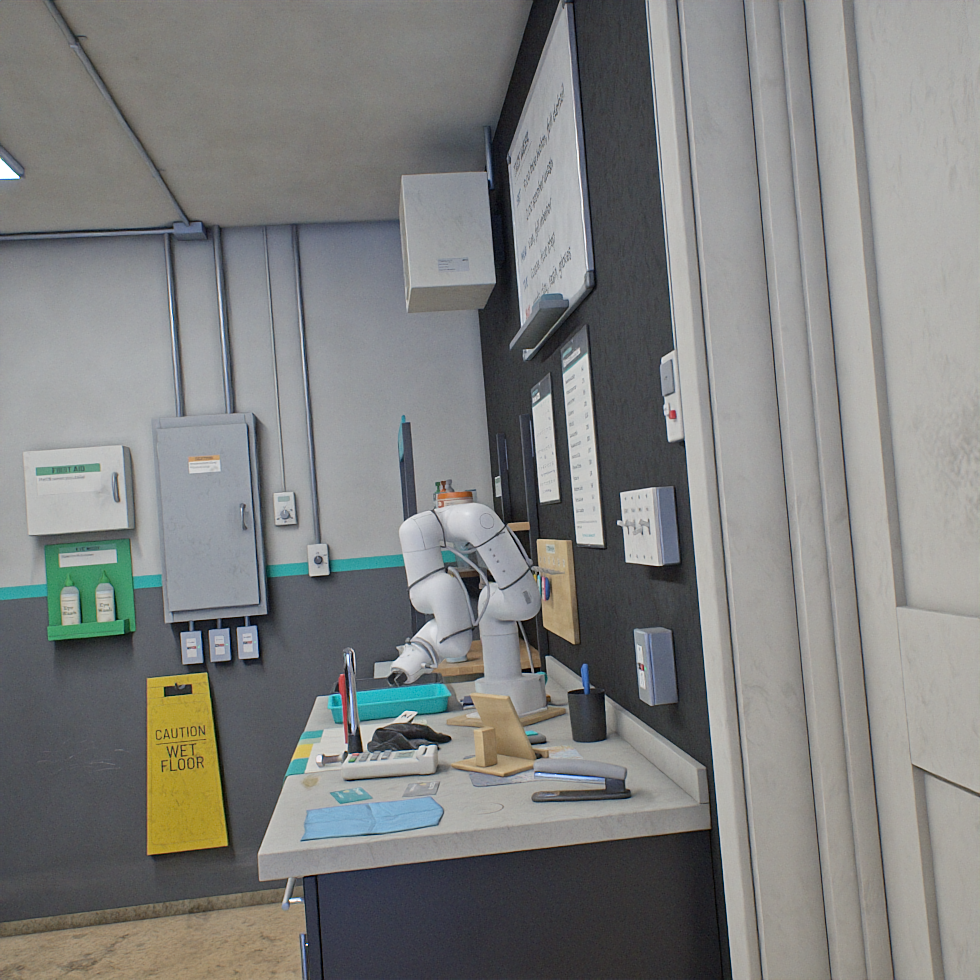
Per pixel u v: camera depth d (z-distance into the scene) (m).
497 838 1.501
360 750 2.063
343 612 4.006
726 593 1.377
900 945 1.296
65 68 2.619
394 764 1.843
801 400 1.350
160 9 2.369
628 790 1.607
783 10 1.358
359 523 4.027
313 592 3.997
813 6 1.339
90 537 3.918
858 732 1.327
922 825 1.231
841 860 1.330
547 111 2.320
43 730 3.870
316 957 1.478
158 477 3.871
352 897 1.485
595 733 2.003
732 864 1.385
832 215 1.326
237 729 3.945
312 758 2.056
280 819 1.633
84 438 3.931
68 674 3.888
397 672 2.154
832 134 1.311
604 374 2.006
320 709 2.638
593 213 1.998
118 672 3.907
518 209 2.834
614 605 2.072
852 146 1.261
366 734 2.255
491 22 2.547
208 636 3.948
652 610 1.780
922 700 1.195
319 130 3.134
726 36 1.390
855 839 1.327
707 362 1.390
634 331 1.760
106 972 3.424
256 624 3.969
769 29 1.367
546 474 2.733
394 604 4.028
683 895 1.536
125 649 3.914
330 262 4.058
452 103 3.011
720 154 1.382
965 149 1.057
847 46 1.263
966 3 1.016
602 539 2.106
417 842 1.488
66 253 3.953
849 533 1.337
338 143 3.248
